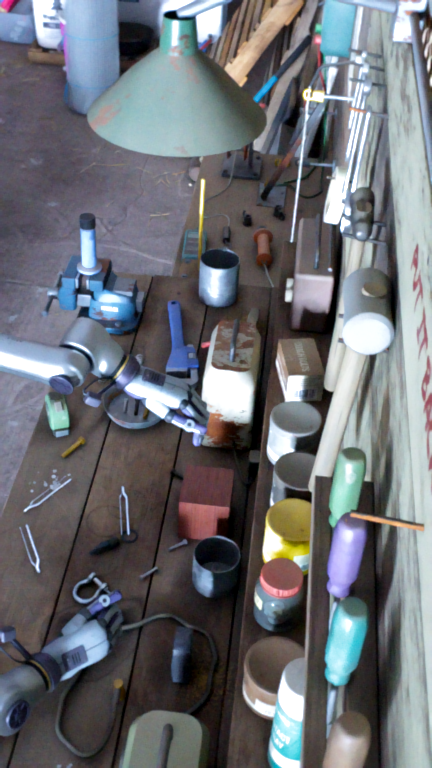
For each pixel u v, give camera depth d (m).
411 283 0.935
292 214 2.993
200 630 1.624
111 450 1.967
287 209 3.017
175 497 1.872
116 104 1.133
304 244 2.067
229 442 1.965
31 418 3.356
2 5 5.857
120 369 1.618
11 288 3.970
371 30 1.892
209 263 2.397
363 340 1.022
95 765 1.439
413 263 0.934
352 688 0.857
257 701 1.335
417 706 0.672
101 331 1.610
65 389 1.569
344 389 1.118
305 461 1.625
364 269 1.070
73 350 1.574
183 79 1.109
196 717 1.507
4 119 5.219
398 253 1.064
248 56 4.569
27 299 3.914
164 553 1.762
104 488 1.883
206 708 1.520
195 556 1.697
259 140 4.973
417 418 0.809
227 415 1.916
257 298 2.416
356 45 2.330
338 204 1.843
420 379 0.816
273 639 1.373
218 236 2.871
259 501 1.677
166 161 4.917
